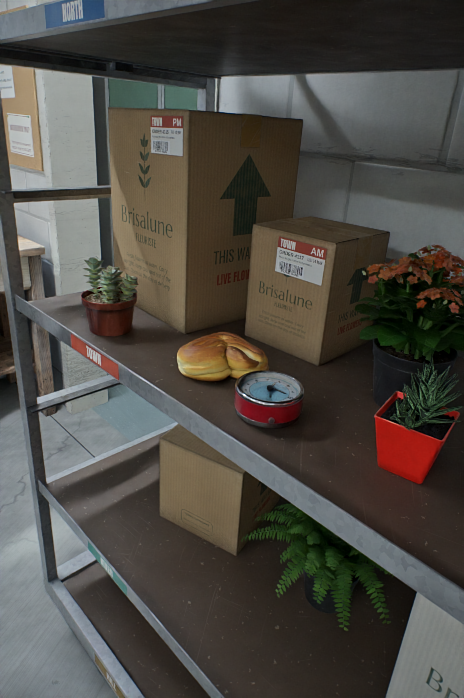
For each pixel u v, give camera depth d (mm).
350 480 585
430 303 680
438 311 640
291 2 468
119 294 970
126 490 1269
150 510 1209
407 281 661
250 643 913
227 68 1042
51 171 2109
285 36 642
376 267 668
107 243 2632
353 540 506
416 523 526
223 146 866
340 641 926
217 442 639
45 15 691
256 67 992
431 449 553
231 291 1003
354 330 918
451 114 916
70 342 901
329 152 1119
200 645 903
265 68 999
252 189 946
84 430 2481
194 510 1118
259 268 901
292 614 972
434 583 445
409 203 1013
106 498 1238
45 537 1340
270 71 1046
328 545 927
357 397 771
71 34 733
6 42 840
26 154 2236
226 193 907
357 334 932
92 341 905
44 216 2287
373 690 848
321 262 801
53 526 1890
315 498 531
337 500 552
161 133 868
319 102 1107
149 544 1112
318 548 915
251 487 1062
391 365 697
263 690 838
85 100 2108
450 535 513
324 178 1145
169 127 847
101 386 1280
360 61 820
